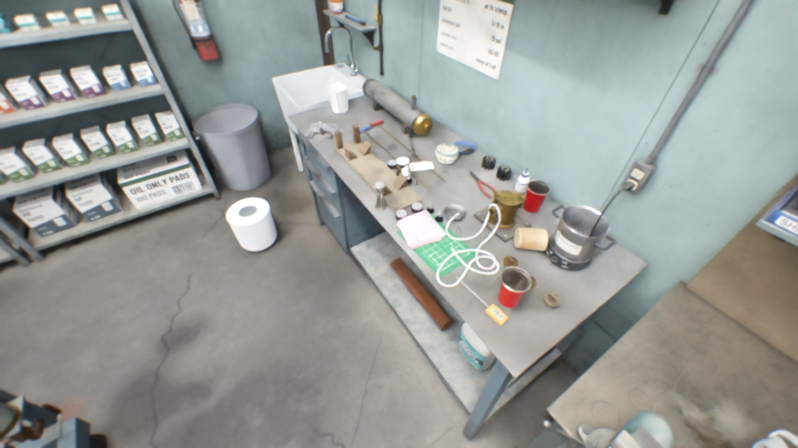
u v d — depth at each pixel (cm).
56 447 134.0
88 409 166.1
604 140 121.2
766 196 90.1
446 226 135.0
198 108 272.5
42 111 190.6
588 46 113.5
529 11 126.2
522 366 96.6
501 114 156.9
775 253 91.4
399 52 205.6
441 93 187.2
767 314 98.1
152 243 244.5
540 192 142.9
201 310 206.4
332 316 205.0
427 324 182.9
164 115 233.7
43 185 207.6
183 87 258.3
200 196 282.5
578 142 129.9
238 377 178.5
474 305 110.7
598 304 111.7
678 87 97.2
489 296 113.3
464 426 163.8
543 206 146.4
